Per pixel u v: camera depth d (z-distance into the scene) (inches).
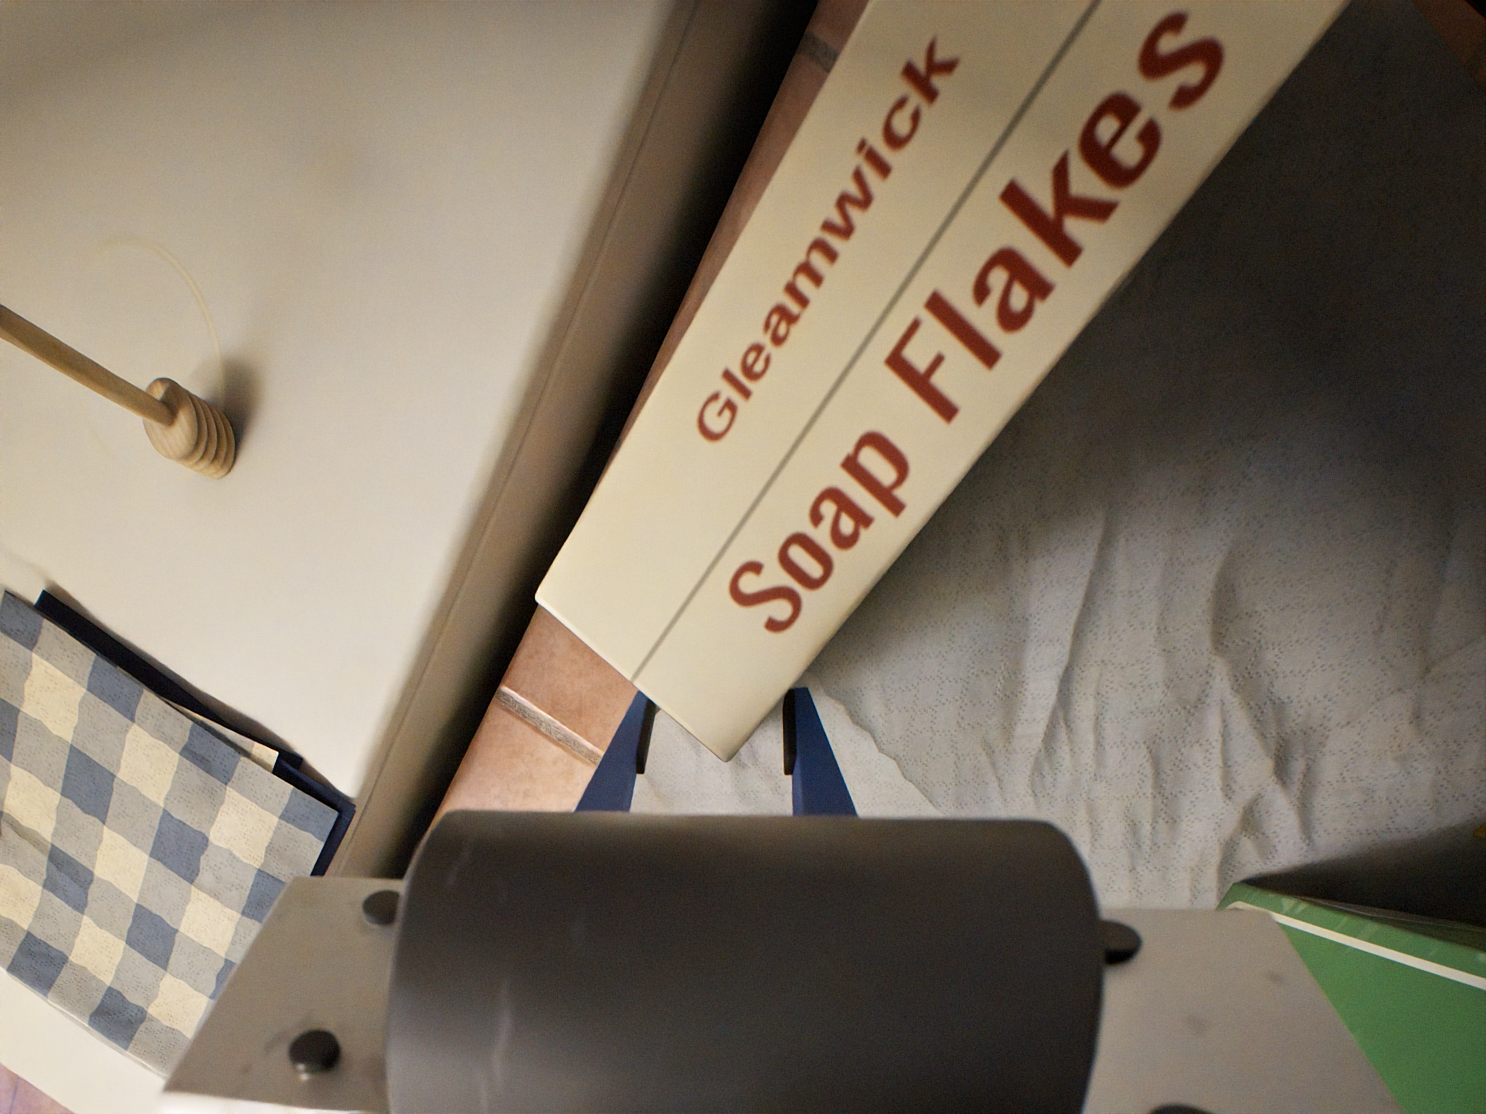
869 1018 2.55
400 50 9.08
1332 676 10.99
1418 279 9.54
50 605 12.70
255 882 13.44
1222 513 10.63
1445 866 11.52
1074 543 11.09
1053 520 11.05
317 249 9.97
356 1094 3.34
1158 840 12.18
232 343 10.64
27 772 13.62
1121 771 11.97
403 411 10.38
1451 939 9.12
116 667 12.56
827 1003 2.58
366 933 4.04
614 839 2.98
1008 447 10.87
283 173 9.79
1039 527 11.11
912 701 12.33
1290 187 9.51
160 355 10.95
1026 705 11.94
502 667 15.64
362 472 10.81
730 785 13.58
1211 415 10.31
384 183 9.54
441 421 10.31
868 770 12.86
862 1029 2.55
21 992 16.84
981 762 12.40
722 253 10.92
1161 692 11.48
